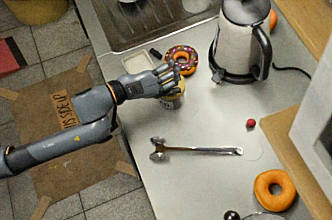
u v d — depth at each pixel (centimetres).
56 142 98.4
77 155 201.8
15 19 247.9
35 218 188.9
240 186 101.1
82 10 133.2
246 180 101.7
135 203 188.1
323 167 52.6
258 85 114.2
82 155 201.6
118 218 185.6
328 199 56.6
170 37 125.0
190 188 101.9
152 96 103.0
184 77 117.7
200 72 118.0
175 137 108.9
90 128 97.1
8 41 239.6
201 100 113.6
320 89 45.6
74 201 191.3
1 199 195.2
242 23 97.6
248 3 99.5
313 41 69.0
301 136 55.3
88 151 202.3
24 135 209.8
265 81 114.6
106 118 98.8
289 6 72.9
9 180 199.3
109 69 121.4
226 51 107.3
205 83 116.1
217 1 130.5
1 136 211.1
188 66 115.0
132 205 187.8
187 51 117.7
